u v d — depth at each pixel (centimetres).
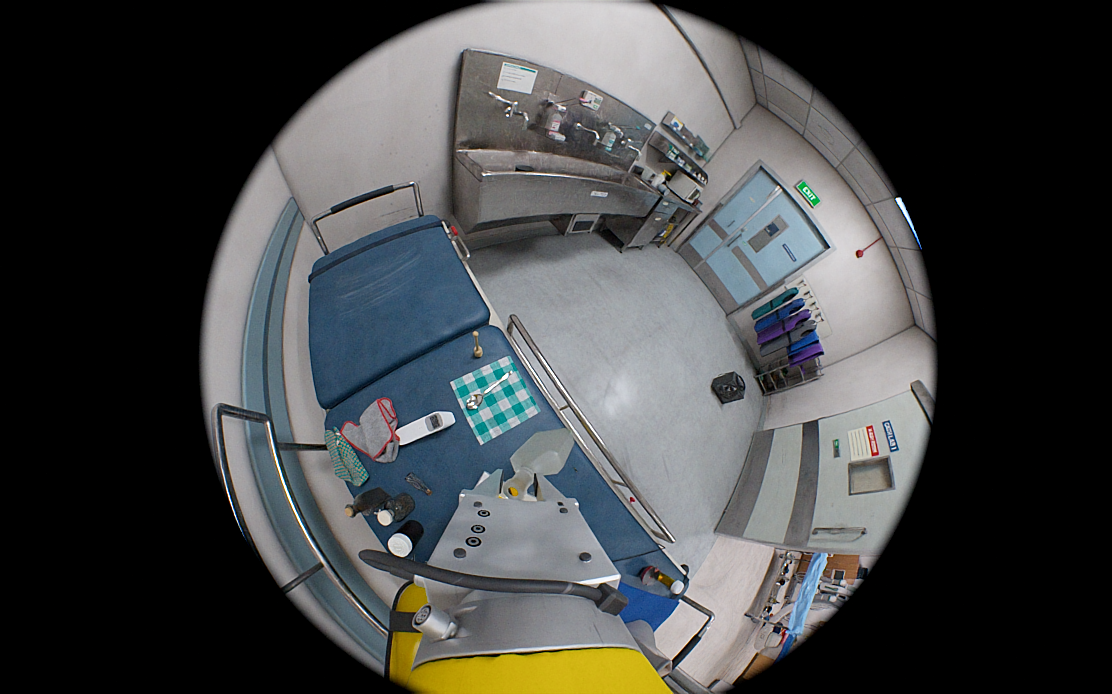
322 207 40.1
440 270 51.2
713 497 143.8
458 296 50.5
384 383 35.6
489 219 86.1
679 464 144.3
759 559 130.9
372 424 29.7
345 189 43.9
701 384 190.8
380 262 44.3
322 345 30.2
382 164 48.8
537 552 7.1
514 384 47.4
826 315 143.1
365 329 37.2
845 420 86.5
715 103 74.1
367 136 30.6
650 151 134.4
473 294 52.4
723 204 199.1
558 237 197.4
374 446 28.0
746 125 95.2
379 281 42.5
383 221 77.5
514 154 86.0
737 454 177.3
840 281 109.0
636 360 167.6
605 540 39.2
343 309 35.5
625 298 194.0
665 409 159.8
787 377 223.7
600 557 7.0
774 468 134.6
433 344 44.6
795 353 188.0
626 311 186.7
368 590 13.6
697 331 225.6
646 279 224.2
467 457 37.5
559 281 171.0
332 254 37.4
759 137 95.2
